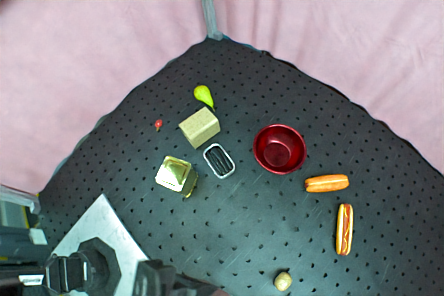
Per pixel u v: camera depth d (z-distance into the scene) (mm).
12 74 328
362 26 365
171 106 686
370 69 439
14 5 229
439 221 341
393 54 342
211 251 451
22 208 1476
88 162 633
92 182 589
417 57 290
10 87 345
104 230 495
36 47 347
